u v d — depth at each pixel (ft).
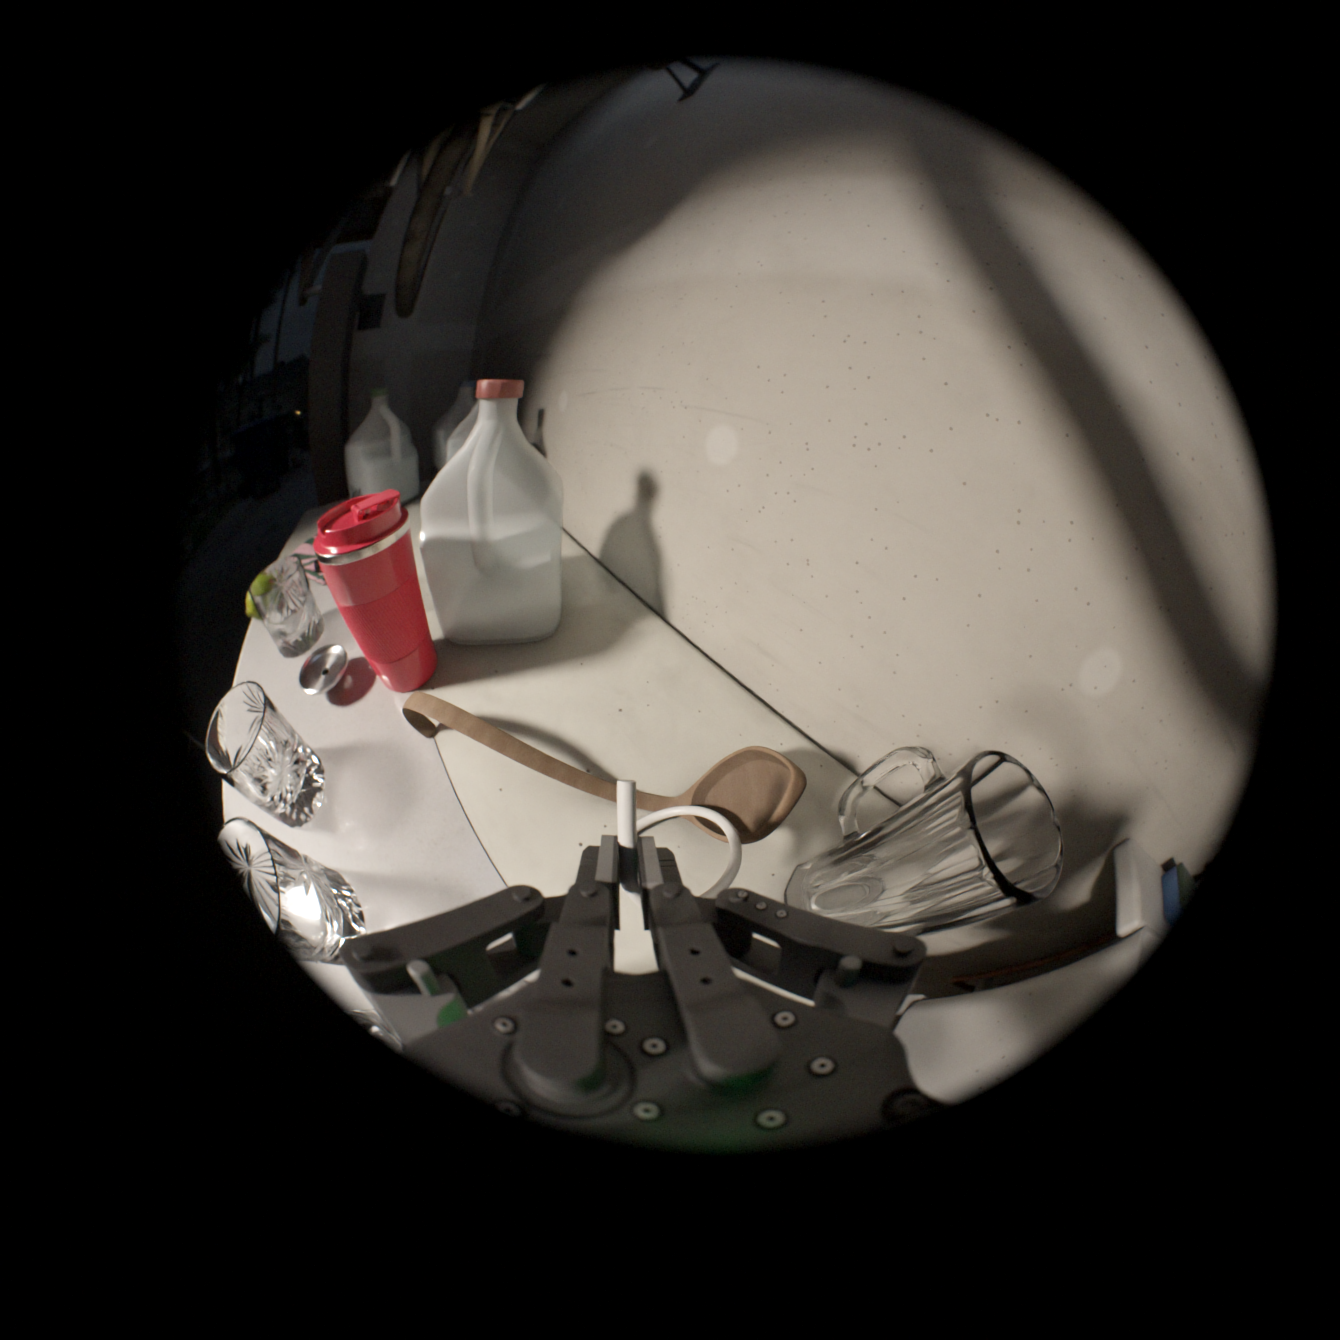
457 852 0.428
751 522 1.013
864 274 0.507
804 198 0.443
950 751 0.768
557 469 1.773
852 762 1.017
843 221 0.439
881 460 0.702
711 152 0.429
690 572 1.258
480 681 0.828
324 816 0.262
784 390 0.794
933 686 0.771
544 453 1.853
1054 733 0.536
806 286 0.615
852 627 0.894
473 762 0.626
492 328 2.308
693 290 0.824
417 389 2.813
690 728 0.956
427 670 0.726
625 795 0.335
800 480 0.863
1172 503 0.206
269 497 3.372
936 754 0.801
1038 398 0.392
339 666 0.537
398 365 2.304
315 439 1.047
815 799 0.842
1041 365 0.351
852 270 0.518
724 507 1.062
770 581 1.034
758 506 0.978
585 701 0.919
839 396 0.707
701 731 0.958
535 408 1.818
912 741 0.848
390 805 0.414
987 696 0.668
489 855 0.463
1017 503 0.516
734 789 0.723
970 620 0.666
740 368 0.849
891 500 0.720
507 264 1.834
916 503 0.681
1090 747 0.452
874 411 0.667
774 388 0.809
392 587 0.525
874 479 0.731
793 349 0.727
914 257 0.403
